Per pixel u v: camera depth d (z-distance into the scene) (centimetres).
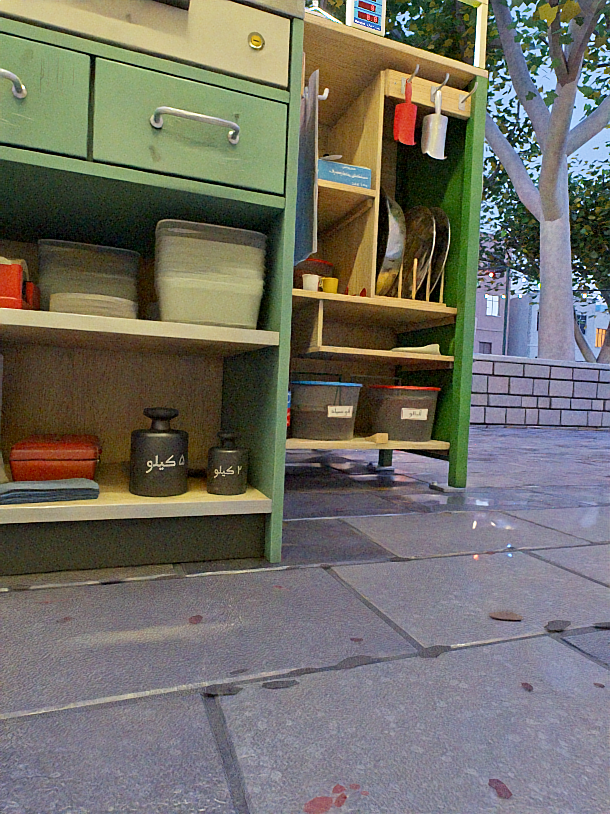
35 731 40.3
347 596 70.2
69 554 75.1
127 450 115.5
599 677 52.0
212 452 84.8
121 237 100.2
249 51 77.8
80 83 69.9
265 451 86.7
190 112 71.3
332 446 143.9
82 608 62.8
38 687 46.1
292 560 84.2
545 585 78.1
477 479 181.5
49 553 74.2
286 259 81.0
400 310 154.5
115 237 100.4
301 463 203.7
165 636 56.7
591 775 38.1
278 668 51.1
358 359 167.4
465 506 133.7
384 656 54.8
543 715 45.2
